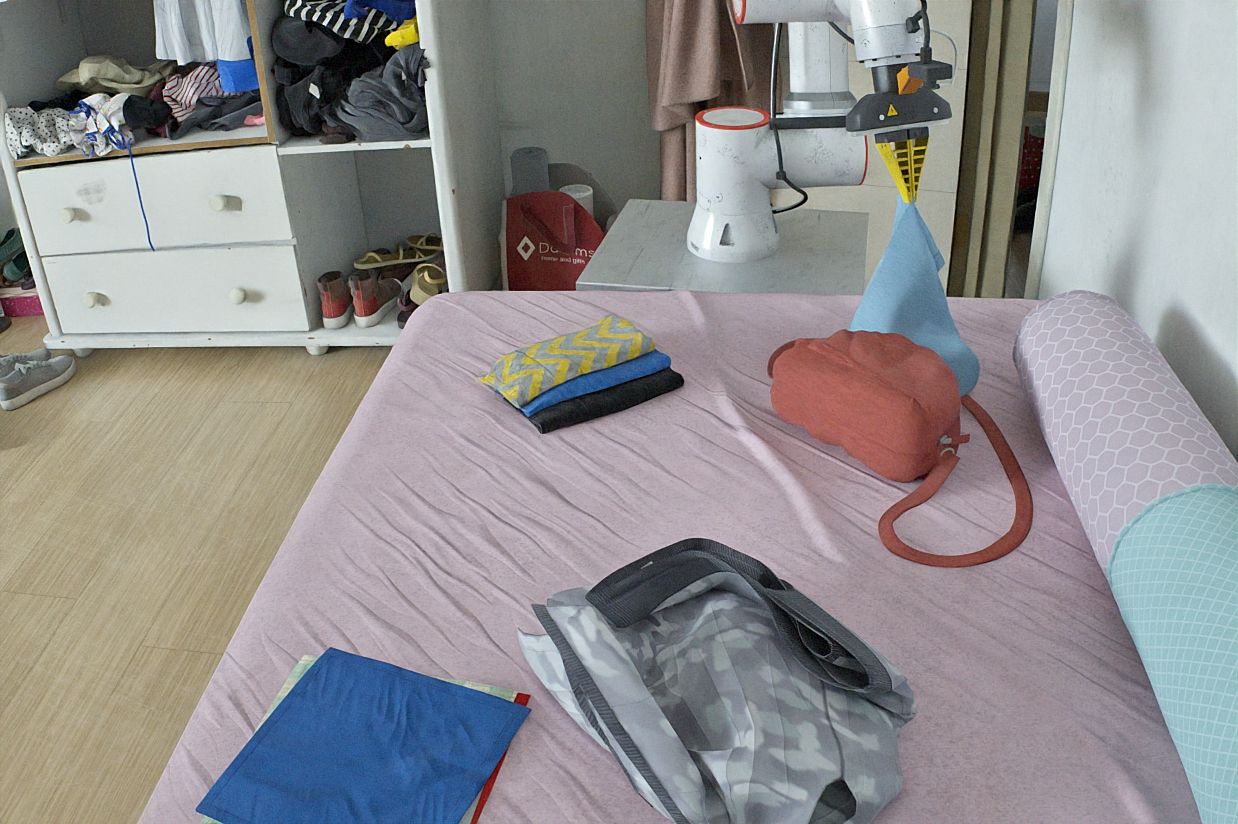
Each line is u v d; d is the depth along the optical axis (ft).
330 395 7.882
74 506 6.778
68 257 8.048
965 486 3.545
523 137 8.883
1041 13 13.005
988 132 7.740
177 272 8.038
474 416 4.021
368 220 9.335
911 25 3.578
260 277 7.997
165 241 7.895
